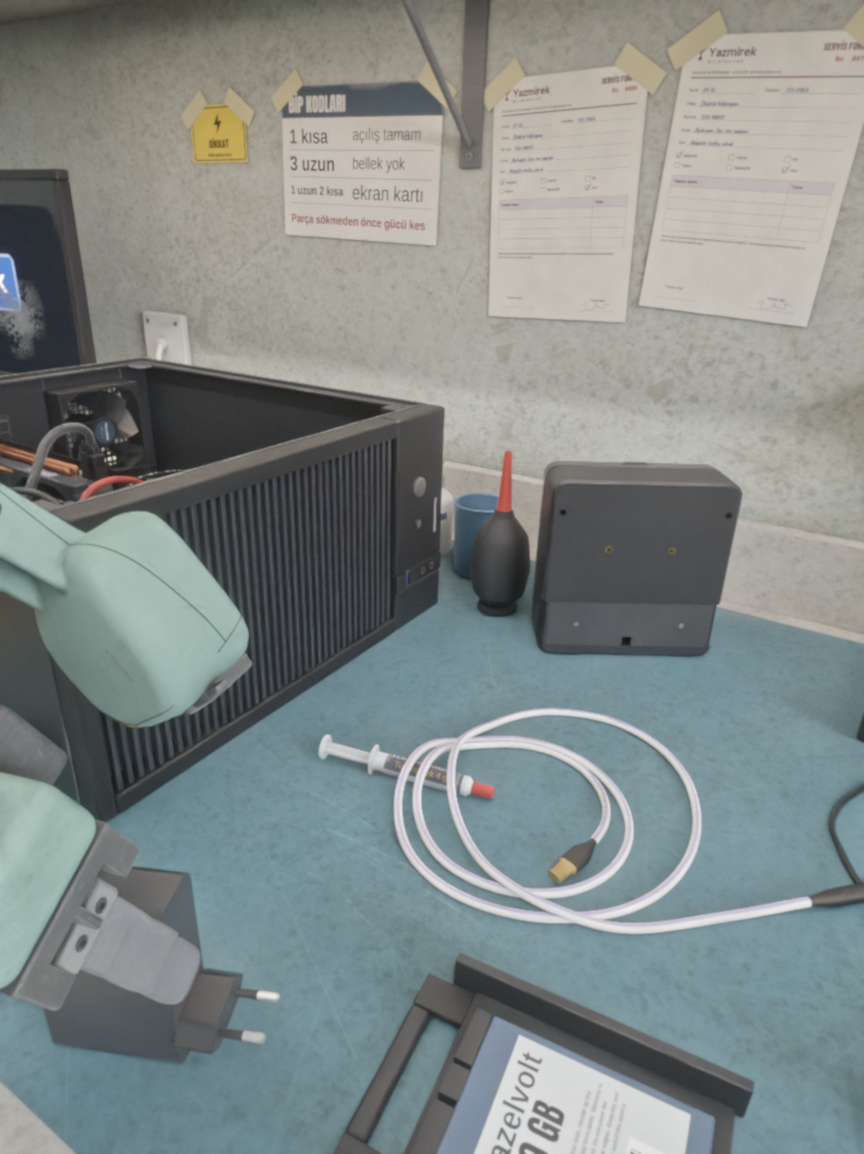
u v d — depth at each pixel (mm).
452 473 870
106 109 990
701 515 589
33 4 933
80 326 967
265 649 537
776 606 727
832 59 584
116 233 1057
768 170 630
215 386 789
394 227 828
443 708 566
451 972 365
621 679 610
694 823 456
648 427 757
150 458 877
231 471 461
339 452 542
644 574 610
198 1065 321
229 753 511
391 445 605
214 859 426
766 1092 317
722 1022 345
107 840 221
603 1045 325
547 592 616
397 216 821
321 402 718
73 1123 300
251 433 783
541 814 466
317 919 391
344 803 470
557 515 588
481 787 473
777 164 625
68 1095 309
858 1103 314
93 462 597
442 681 600
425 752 518
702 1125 293
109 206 1046
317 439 534
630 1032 319
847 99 587
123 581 224
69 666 257
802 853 442
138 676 231
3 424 716
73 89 1008
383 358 894
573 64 682
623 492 581
